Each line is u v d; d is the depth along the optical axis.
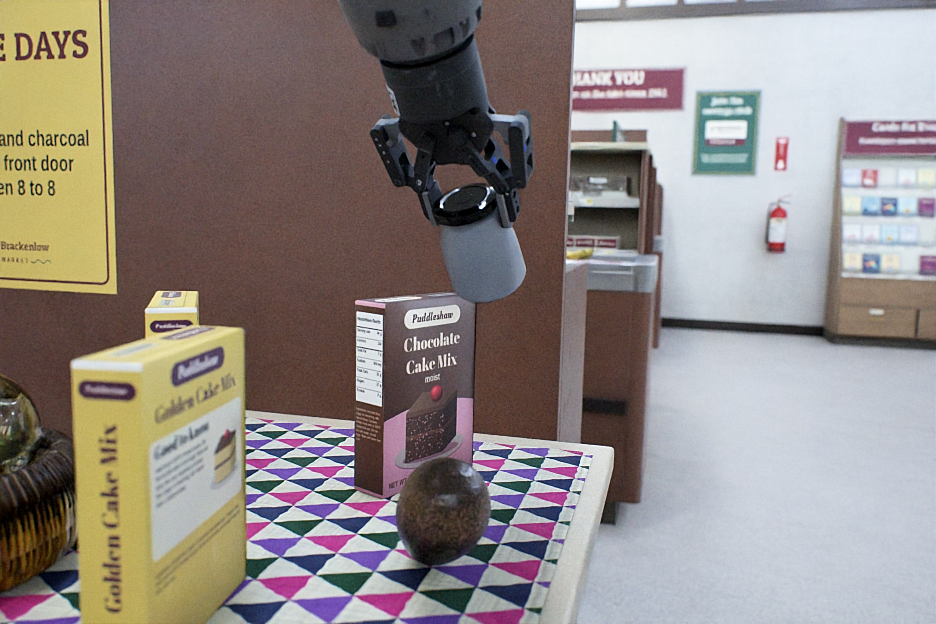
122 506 0.429
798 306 6.929
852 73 6.617
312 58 1.218
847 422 3.994
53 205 1.378
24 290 1.416
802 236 6.859
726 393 4.593
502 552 0.630
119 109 1.322
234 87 1.260
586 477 0.819
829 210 6.779
